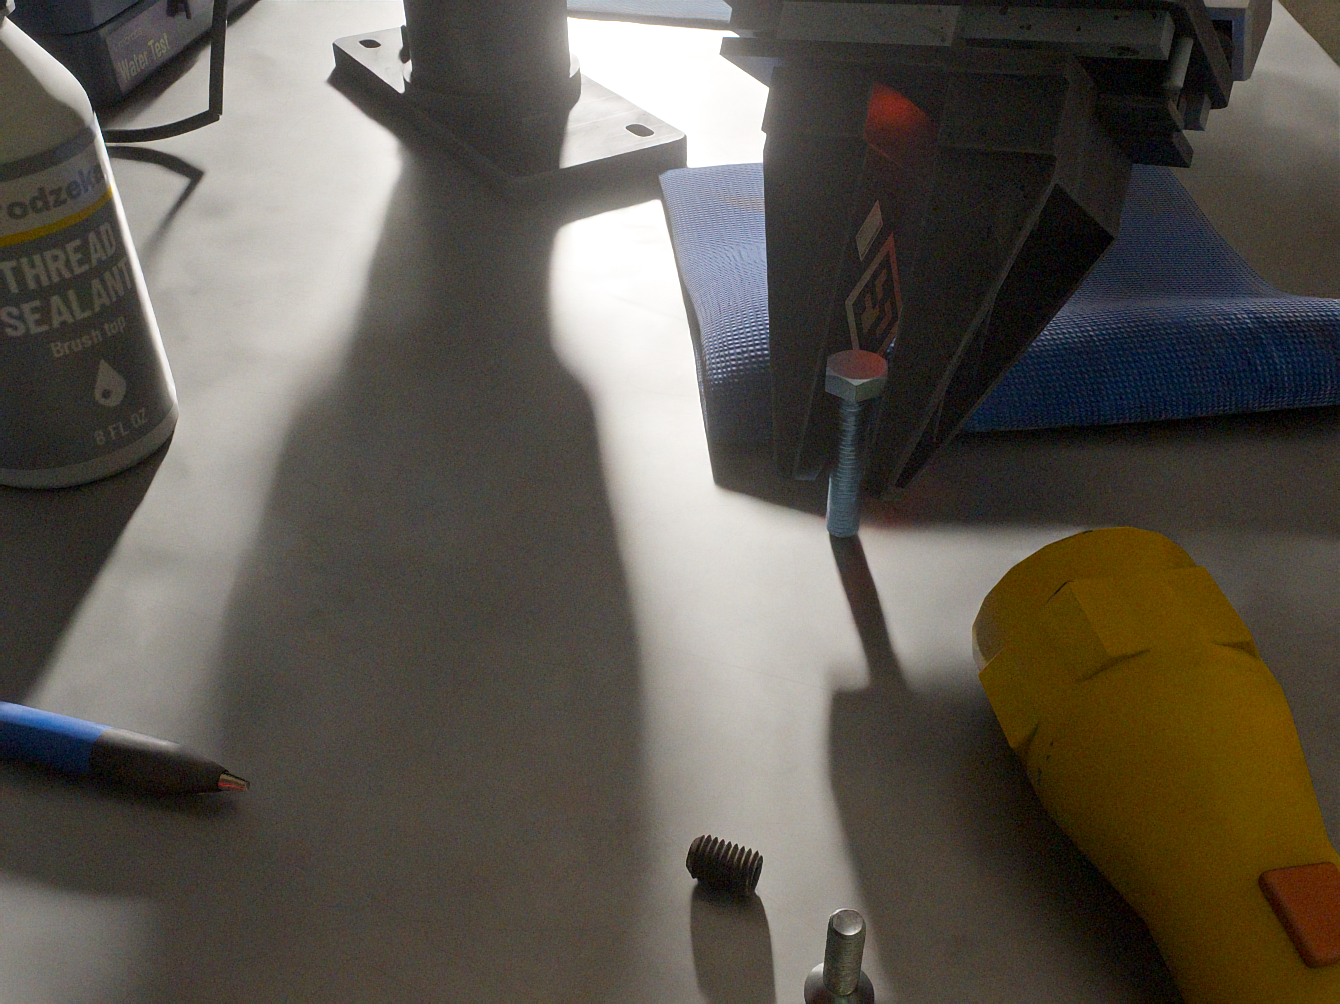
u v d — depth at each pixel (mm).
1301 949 168
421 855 223
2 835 228
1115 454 319
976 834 226
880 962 206
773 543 292
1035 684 213
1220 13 325
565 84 497
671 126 475
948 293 259
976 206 257
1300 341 321
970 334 257
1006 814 229
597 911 214
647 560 288
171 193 456
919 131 292
